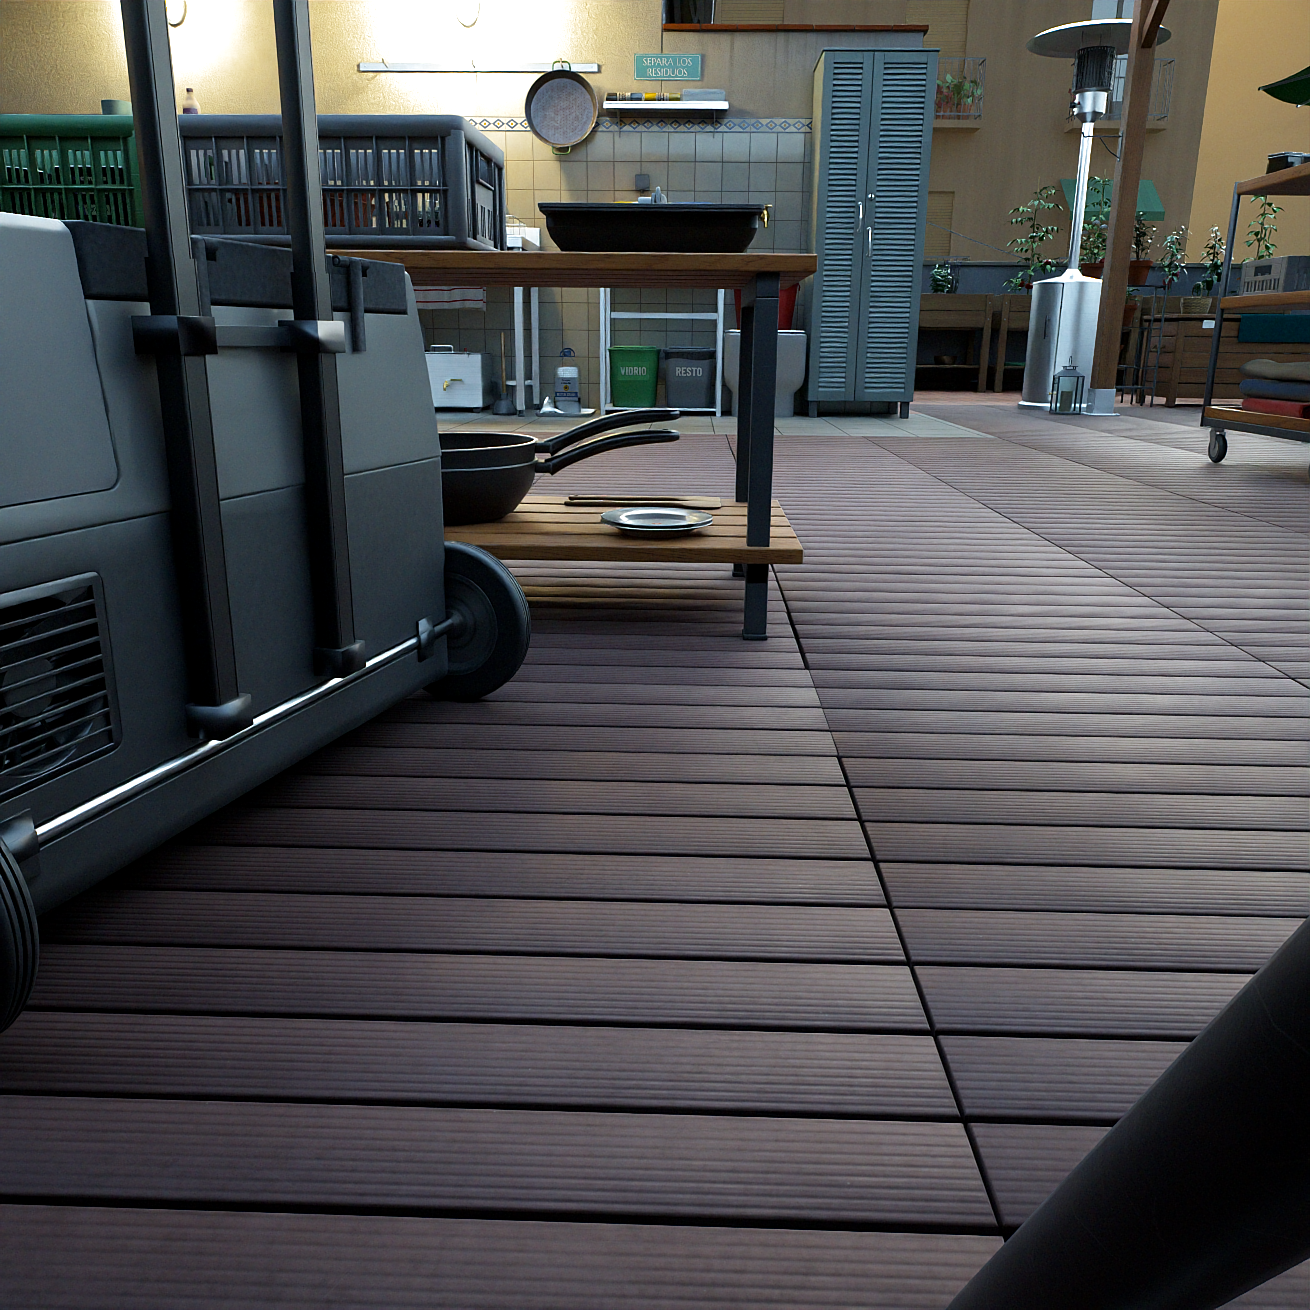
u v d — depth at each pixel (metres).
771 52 5.880
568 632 1.528
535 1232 0.501
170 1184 0.526
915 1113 0.582
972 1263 0.486
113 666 0.731
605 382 6.372
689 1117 0.576
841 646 1.473
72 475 0.688
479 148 1.500
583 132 5.957
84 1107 0.578
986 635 1.537
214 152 1.421
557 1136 0.561
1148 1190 0.139
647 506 1.802
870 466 3.628
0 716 0.698
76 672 0.727
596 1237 0.498
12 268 0.645
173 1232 0.499
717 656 1.418
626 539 1.505
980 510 2.693
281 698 0.914
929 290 9.679
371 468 1.018
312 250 0.865
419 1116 0.574
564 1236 0.499
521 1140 0.558
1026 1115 0.581
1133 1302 0.156
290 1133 0.561
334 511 0.923
